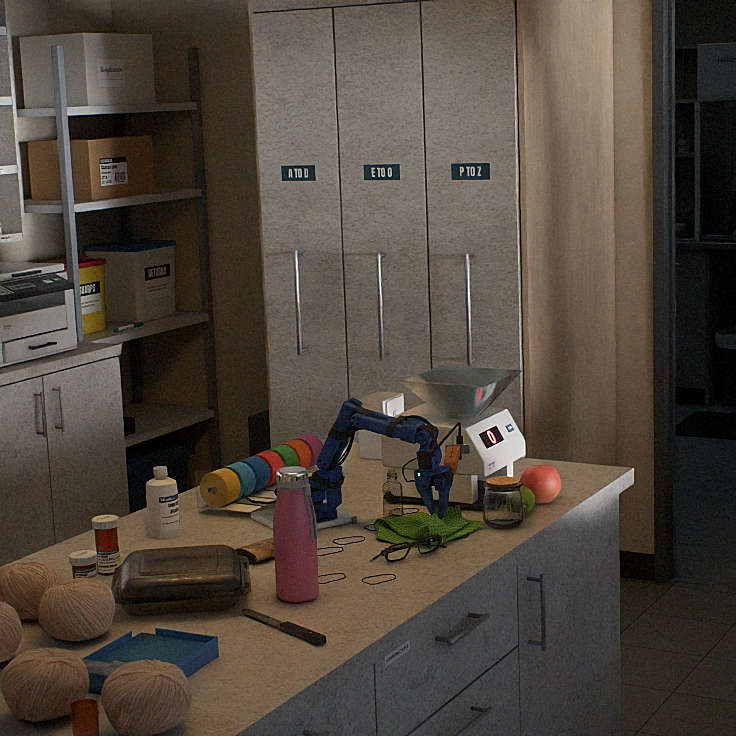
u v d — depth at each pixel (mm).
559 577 3030
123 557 2794
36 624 2449
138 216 6221
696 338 8172
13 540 4881
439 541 2745
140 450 5934
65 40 5459
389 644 2357
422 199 4696
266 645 2315
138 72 5687
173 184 6105
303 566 2490
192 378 6228
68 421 5083
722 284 8331
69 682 2040
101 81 5510
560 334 4837
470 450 2985
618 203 5190
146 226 6210
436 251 4703
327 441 2877
